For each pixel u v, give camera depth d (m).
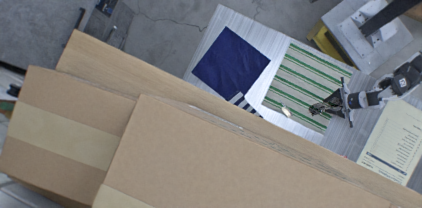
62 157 0.479
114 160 0.319
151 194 0.319
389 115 1.378
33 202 0.561
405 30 1.818
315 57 1.384
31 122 0.480
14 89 0.960
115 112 0.481
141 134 0.320
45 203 0.577
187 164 0.319
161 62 2.288
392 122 1.378
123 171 0.319
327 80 1.382
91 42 0.583
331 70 1.383
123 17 2.059
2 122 0.862
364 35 1.807
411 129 1.377
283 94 1.381
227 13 1.390
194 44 2.291
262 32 1.388
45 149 0.479
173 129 0.320
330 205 0.318
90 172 0.479
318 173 0.319
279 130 0.580
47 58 1.583
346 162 0.578
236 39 1.386
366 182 0.578
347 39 1.814
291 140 0.579
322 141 1.378
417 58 1.255
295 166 0.319
